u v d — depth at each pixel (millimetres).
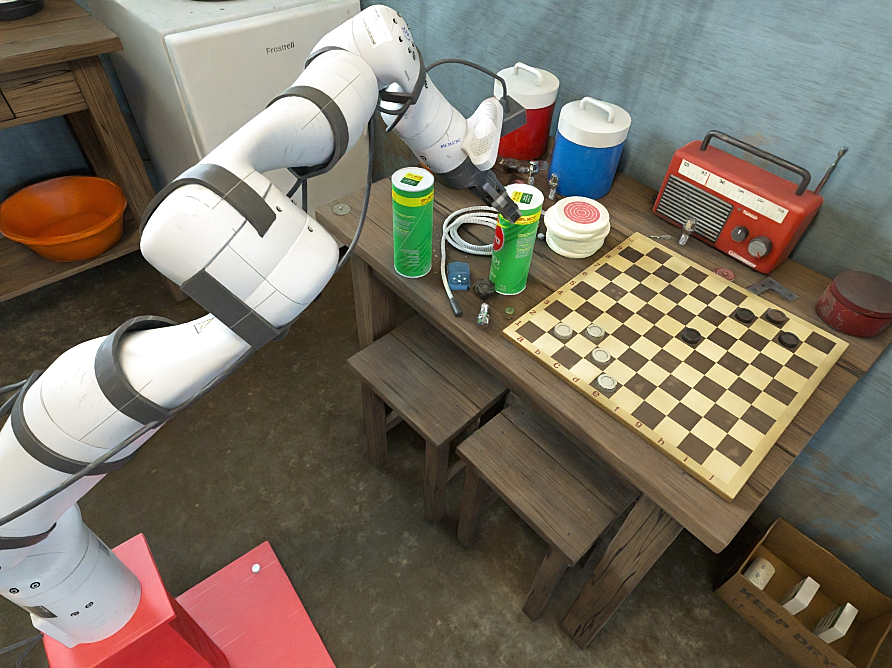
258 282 355
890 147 895
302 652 1241
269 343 1846
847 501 1255
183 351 413
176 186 341
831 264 1038
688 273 1011
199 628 1065
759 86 987
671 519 810
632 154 1229
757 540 1381
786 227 954
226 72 1472
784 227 957
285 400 1697
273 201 362
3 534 500
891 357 1041
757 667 1276
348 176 1948
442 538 1433
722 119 1057
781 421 803
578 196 1166
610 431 793
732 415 806
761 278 1030
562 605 1340
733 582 1306
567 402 823
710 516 715
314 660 1232
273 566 1359
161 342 426
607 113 1115
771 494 1400
